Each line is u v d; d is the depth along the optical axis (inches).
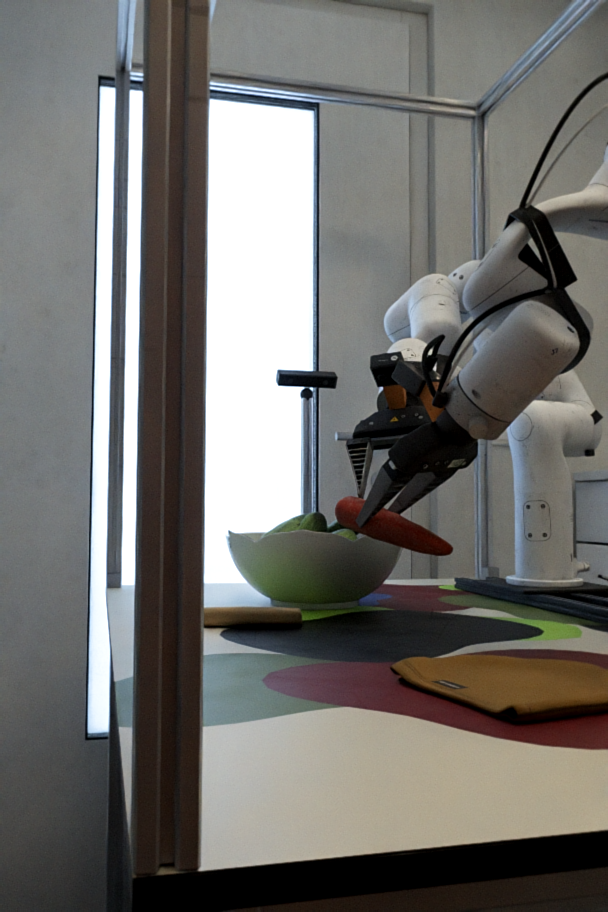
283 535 46.18
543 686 27.80
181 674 14.23
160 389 14.44
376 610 48.45
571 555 53.53
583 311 32.93
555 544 52.90
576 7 56.60
